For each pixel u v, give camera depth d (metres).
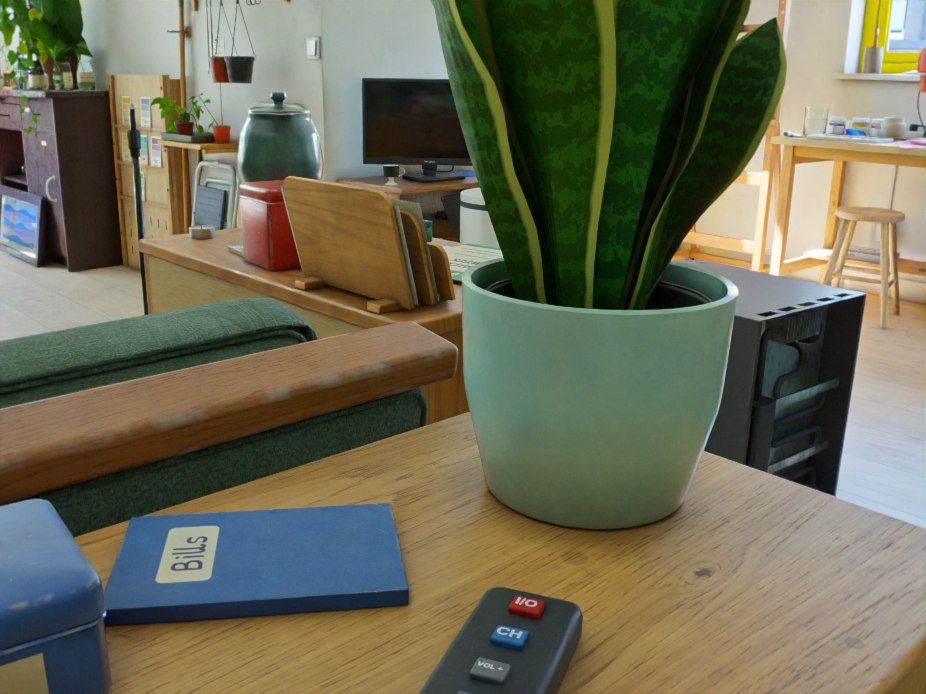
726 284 0.506
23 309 3.831
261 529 0.469
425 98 3.351
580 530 0.493
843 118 4.056
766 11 4.510
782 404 1.854
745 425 1.726
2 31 4.417
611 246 0.492
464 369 0.517
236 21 3.657
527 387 0.465
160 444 0.531
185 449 0.545
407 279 0.939
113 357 0.647
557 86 0.441
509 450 0.489
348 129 3.423
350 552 0.448
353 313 0.973
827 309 1.981
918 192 4.133
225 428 0.559
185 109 3.835
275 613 0.409
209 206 3.958
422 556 0.463
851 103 4.285
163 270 1.317
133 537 0.457
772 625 0.407
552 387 0.457
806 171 4.518
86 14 4.749
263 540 0.458
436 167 3.453
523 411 0.470
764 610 0.419
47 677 0.331
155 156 4.217
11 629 0.317
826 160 4.185
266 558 0.441
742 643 0.394
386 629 0.401
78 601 0.330
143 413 0.531
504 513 0.511
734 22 0.463
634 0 0.442
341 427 0.639
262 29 3.527
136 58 4.395
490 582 0.440
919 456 2.461
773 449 1.977
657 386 0.453
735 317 1.704
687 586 0.439
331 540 0.459
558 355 0.451
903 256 4.239
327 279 1.052
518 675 0.345
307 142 1.307
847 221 3.801
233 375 0.591
